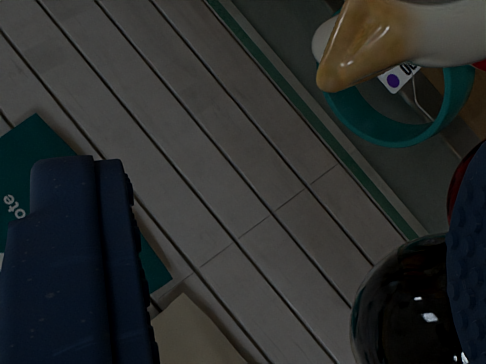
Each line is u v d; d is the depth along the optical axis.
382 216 1.418
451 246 0.109
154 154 1.315
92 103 1.312
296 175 1.406
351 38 0.194
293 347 1.269
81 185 0.078
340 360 1.288
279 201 1.360
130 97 1.340
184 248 1.270
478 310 0.104
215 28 1.451
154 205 1.281
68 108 1.294
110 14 1.389
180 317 1.178
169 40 1.408
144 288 0.069
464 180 0.104
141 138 1.318
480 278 0.102
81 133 1.286
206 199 1.316
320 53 0.251
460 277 0.107
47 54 1.318
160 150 1.336
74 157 0.084
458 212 0.106
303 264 1.330
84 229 0.072
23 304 0.065
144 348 0.061
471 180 0.102
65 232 0.072
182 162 1.326
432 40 0.188
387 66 0.195
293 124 1.429
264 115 1.415
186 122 1.357
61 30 1.358
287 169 1.389
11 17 1.322
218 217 1.314
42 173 0.082
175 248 1.279
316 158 1.418
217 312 1.249
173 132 1.342
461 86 0.325
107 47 1.361
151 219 1.271
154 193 1.289
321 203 1.402
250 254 1.305
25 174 1.176
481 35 0.184
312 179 1.399
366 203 1.417
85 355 0.060
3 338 0.062
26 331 0.062
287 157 1.399
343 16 0.192
